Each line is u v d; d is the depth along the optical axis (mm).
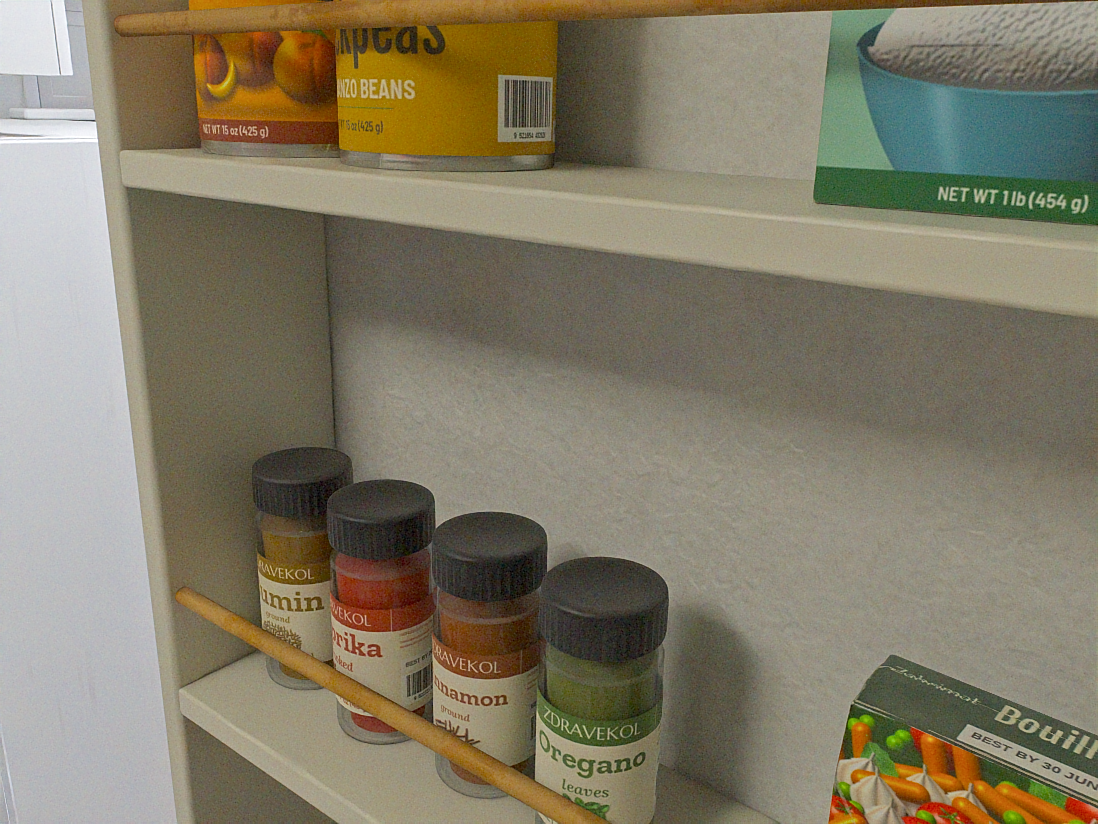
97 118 371
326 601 428
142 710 1745
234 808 484
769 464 336
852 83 216
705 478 354
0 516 1472
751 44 306
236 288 422
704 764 386
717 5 210
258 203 321
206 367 418
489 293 400
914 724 257
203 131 358
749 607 355
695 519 361
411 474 457
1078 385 270
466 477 434
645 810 338
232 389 431
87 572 1604
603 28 338
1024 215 202
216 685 444
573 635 312
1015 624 296
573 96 352
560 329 381
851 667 334
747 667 362
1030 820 240
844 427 316
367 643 388
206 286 410
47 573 1550
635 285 354
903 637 320
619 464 378
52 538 1544
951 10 201
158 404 404
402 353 442
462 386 422
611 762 323
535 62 303
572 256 369
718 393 343
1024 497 286
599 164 352
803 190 263
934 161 210
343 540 378
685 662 380
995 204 205
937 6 186
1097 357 265
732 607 360
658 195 239
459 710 363
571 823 300
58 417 1511
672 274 343
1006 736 252
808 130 301
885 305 298
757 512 344
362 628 386
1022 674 298
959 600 305
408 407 448
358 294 452
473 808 371
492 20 251
